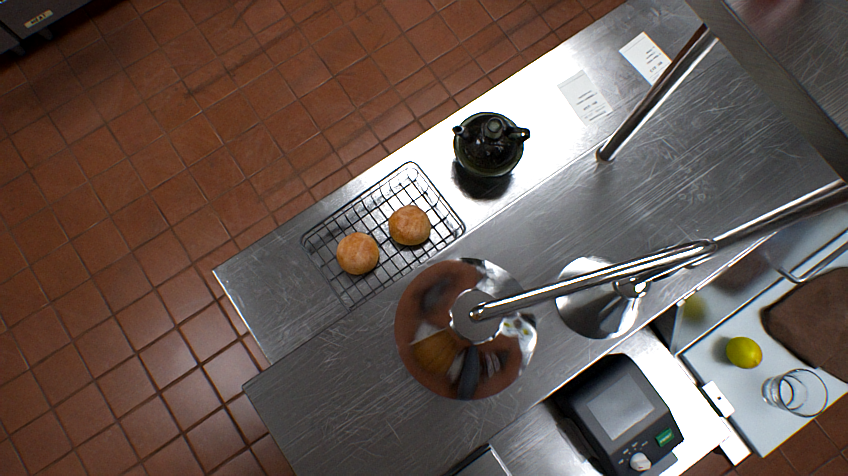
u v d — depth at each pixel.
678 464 1.142
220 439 2.158
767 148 1.073
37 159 2.380
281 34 2.493
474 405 0.981
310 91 2.442
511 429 1.156
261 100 2.432
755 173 1.064
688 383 1.173
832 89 0.578
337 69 2.460
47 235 2.316
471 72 2.456
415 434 0.972
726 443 1.266
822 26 0.592
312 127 2.407
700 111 1.088
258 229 2.320
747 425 1.253
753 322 1.297
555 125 1.435
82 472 2.135
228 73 2.459
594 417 1.059
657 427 1.062
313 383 0.989
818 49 0.587
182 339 2.232
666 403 1.068
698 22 1.492
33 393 2.192
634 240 1.039
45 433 2.162
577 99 1.448
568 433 1.152
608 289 0.883
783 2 0.597
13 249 2.304
